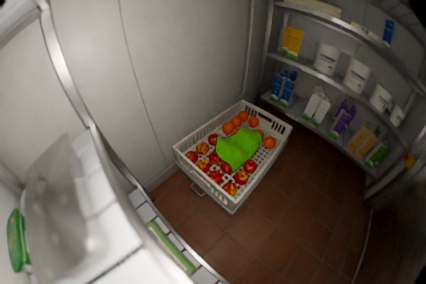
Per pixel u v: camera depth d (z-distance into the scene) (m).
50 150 0.171
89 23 0.191
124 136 0.503
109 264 0.123
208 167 0.675
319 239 0.559
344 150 0.710
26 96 0.143
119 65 0.342
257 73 1.008
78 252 0.080
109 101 0.384
